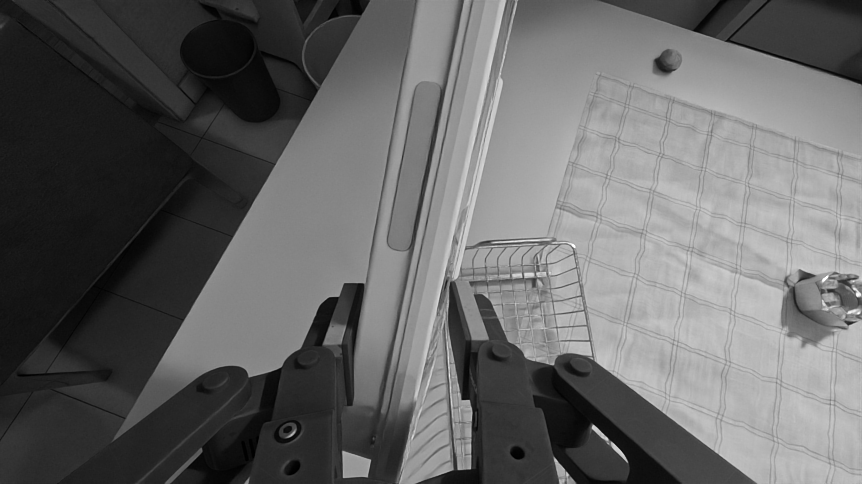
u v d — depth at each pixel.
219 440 0.073
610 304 0.340
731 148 0.399
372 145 0.376
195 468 0.077
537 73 0.416
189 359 0.307
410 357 0.091
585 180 0.377
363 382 0.100
